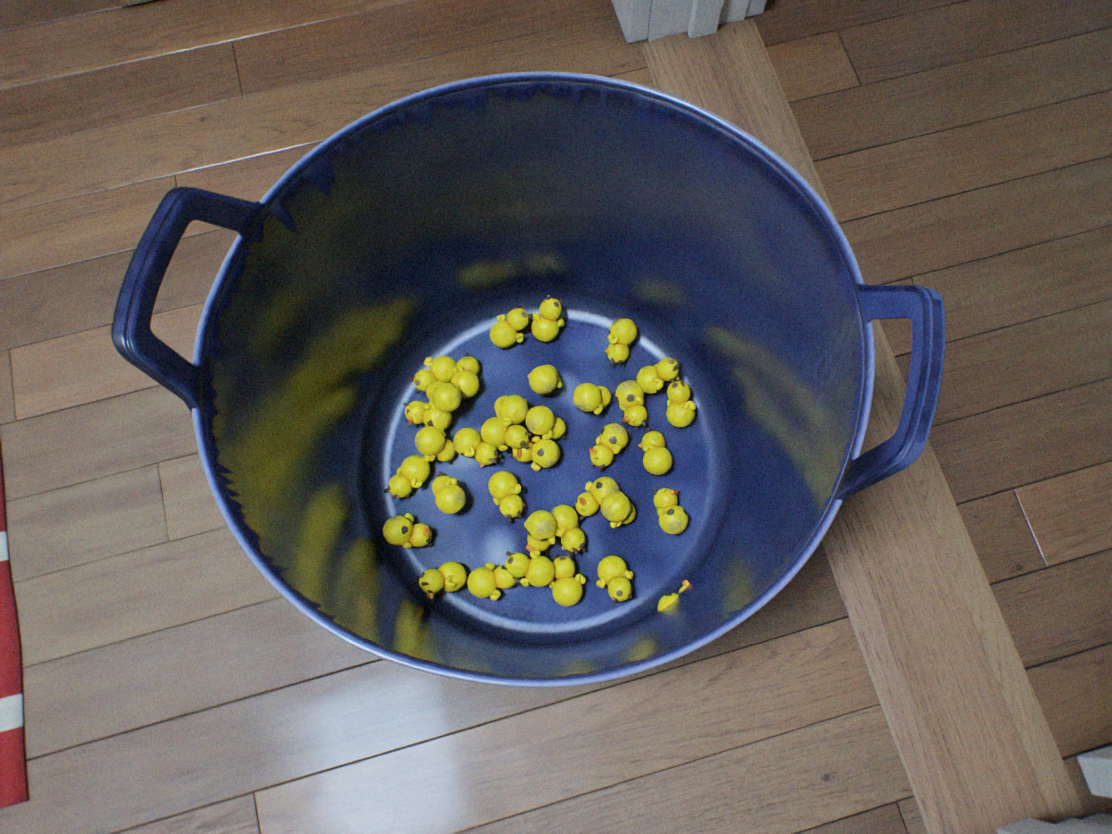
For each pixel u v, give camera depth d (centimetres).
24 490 89.2
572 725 83.0
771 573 59.7
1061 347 95.5
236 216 62.7
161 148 101.7
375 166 70.7
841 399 64.4
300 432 74.7
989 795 81.2
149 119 102.9
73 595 86.1
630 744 82.6
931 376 55.9
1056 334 96.0
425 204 77.4
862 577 87.3
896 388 93.6
